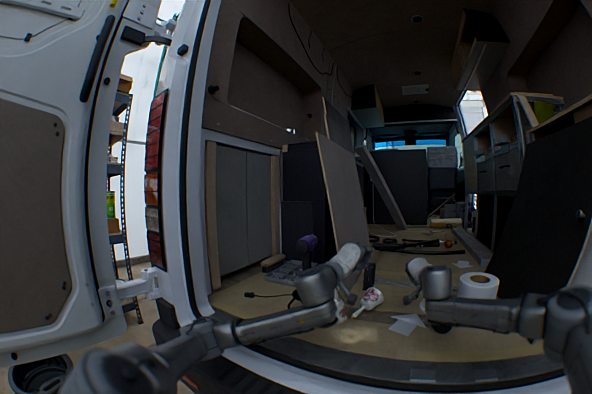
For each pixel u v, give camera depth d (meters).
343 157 1.133
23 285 0.200
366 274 0.839
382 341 0.491
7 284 0.157
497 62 1.128
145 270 0.647
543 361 0.185
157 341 0.565
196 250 0.658
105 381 0.099
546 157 0.475
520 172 0.728
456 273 0.866
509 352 0.281
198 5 0.674
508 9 0.668
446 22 1.217
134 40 0.506
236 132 0.969
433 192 3.318
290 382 0.423
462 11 1.015
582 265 0.236
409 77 2.325
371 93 2.584
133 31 0.492
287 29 1.240
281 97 1.594
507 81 1.100
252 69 1.273
